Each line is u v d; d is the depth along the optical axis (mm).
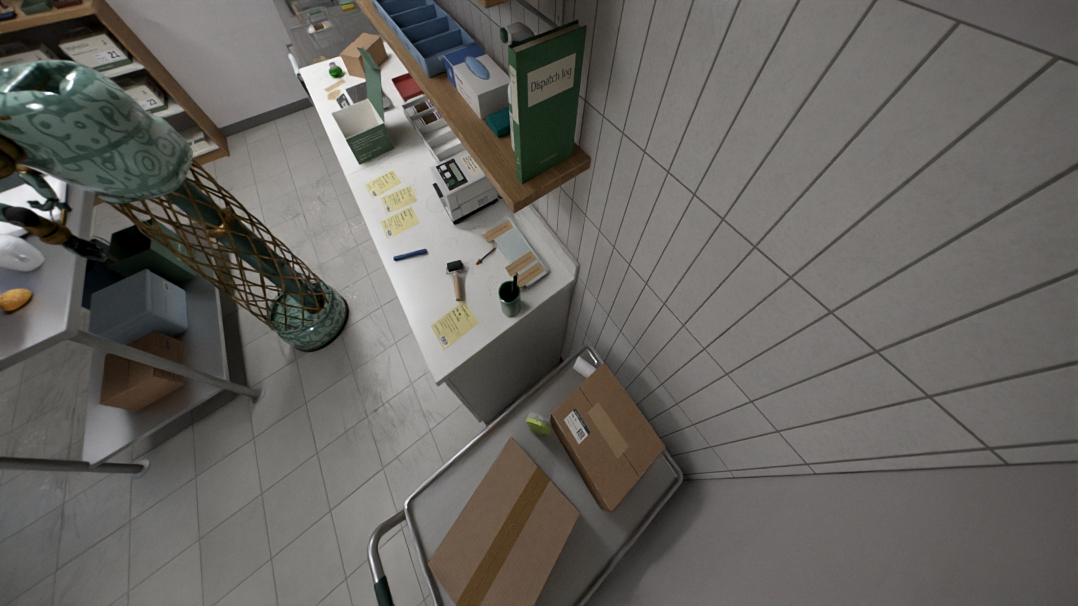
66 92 812
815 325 454
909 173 308
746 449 715
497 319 1017
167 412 1482
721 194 492
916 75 278
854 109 322
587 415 803
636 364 1011
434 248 1154
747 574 514
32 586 1345
